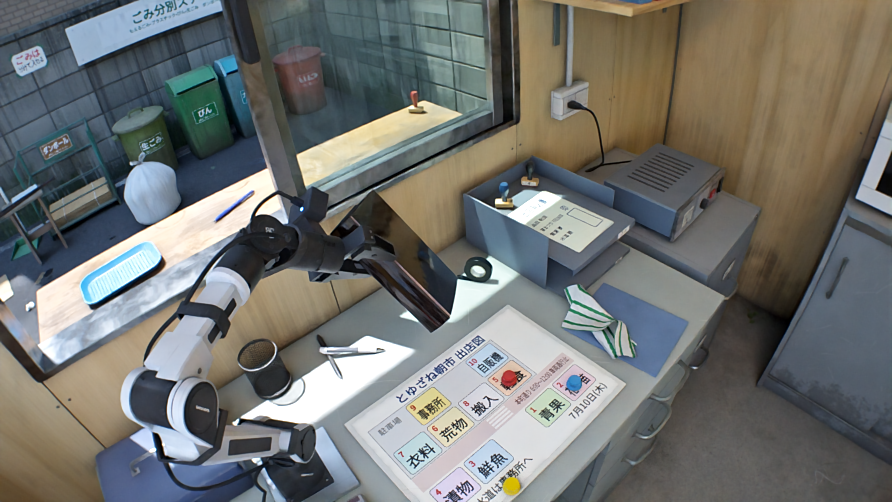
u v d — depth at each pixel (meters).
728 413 1.540
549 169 1.269
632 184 1.275
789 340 1.421
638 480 1.410
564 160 1.467
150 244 1.018
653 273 1.116
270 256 0.624
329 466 0.803
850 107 1.246
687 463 1.425
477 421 0.857
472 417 0.865
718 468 1.389
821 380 1.365
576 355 0.949
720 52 1.538
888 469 1.232
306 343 1.048
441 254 1.243
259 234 0.586
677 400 1.618
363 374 0.970
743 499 1.287
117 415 0.816
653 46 1.545
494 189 1.250
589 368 0.921
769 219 1.694
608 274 1.129
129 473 0.713
